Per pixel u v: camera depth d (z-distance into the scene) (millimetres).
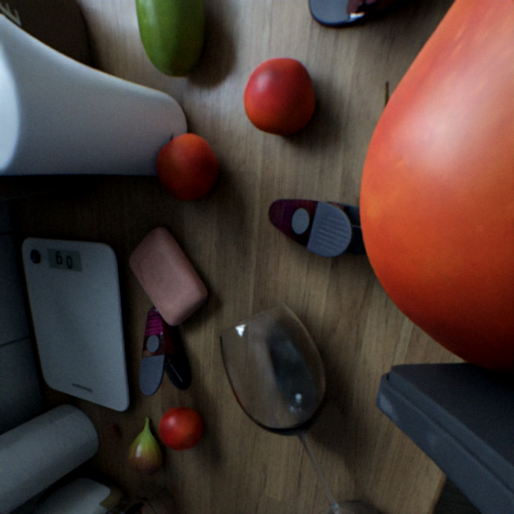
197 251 427
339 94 304
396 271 58
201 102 360
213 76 345
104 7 371
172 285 428
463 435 53
